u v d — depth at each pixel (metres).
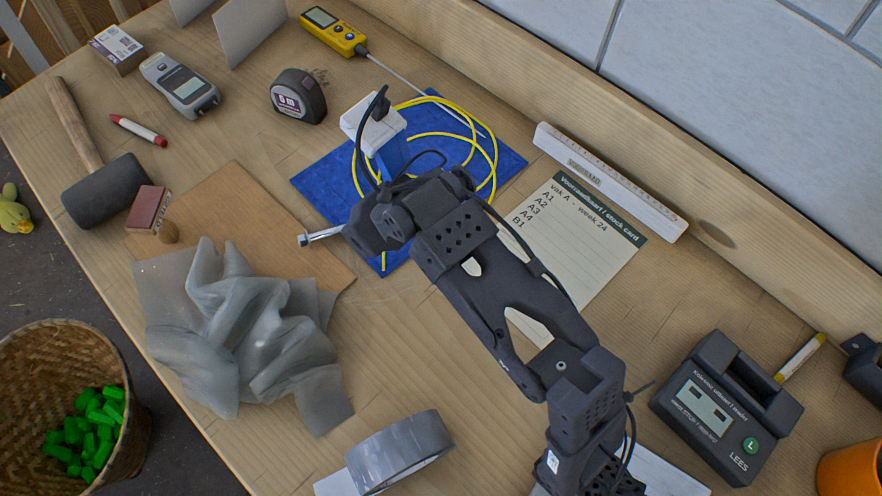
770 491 0.493
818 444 0.516
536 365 0.319
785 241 0.540
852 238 0.512
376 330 0.575
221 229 0.627
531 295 0.329
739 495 0.492
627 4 0.543
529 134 0.721
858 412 0.533
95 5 1.190
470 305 0.323
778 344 0.575
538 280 0.333
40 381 1.201
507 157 0.694
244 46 0.771
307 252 0.615
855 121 0.435
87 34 1.222
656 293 0.605
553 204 0.661
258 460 0.503
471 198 0.336
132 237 0.618
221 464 1.313
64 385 1.258
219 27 0.703
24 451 1.139
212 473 1.300
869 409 0.535
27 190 1.727
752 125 0.525
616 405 0.324
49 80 0.730
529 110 0.720
